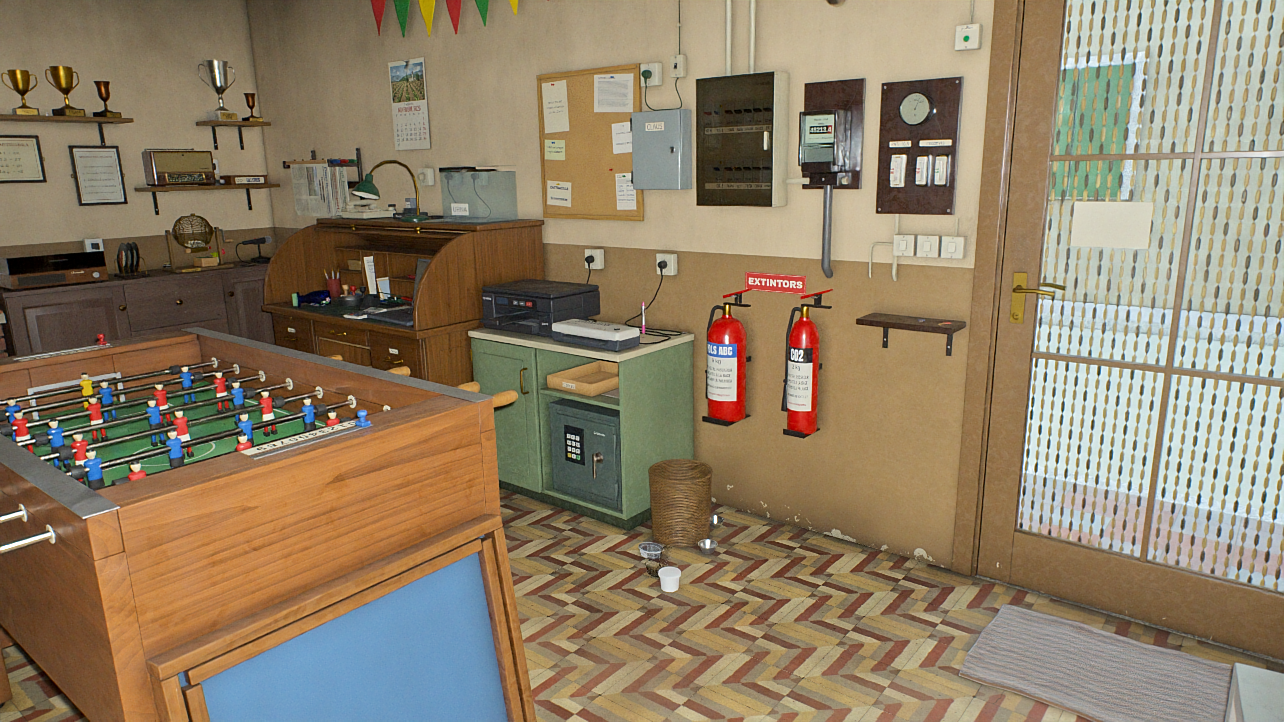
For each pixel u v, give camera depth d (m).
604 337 3.076
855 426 2.998
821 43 2.795
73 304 4.190
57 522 1.272
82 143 4.465
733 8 2.976
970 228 2.607
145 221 4.757
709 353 3.162
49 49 4.296
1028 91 2.427
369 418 1.619
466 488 1.721
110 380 2.268
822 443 3.098
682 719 2.126
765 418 3.238
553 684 2.281
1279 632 2.299
